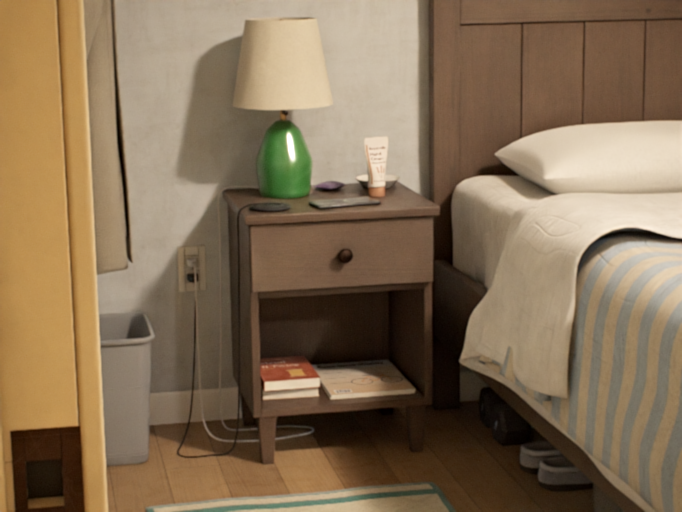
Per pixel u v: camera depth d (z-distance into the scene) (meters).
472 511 3.240
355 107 3.816
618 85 3.891
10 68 0.722
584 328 2.767
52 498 0.779
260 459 3.591
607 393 2.655
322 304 3.869
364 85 3.810
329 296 3.869
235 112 3.758
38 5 0.719
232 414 3.899
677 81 3.921
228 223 3.778
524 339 2.938
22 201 0.735
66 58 0.732
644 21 3.872
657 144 3.456
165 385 3.857
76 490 0.768
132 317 3.742
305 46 3.519
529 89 3.845
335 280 3.467
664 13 3.870
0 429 0.744
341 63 3.787
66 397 0.758
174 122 3.732
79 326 0.759
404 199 3.571
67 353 0.754
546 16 3.809
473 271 3.691
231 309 3.814
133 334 3.747
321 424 3.848
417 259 3.497
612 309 2.660
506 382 3.269
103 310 3.787
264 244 3.418
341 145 3.828
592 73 3.871
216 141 3.762
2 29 0.718
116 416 3.528
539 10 3.802
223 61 3.727
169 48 3.695
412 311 3.660
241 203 3.551
